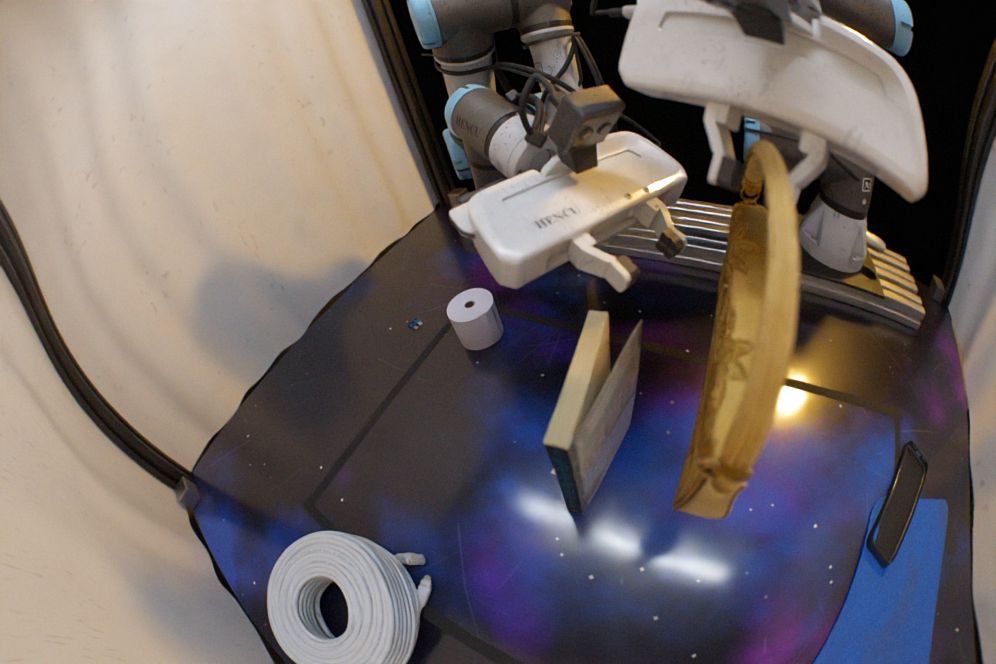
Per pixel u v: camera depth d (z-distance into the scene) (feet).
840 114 0.258
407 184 2.513
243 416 1.647
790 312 0.293
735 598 0.642
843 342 1.046
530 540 0.951
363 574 0.803
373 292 2.140
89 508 0.322
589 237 0.762
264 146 1.516
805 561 0.612
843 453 0.777
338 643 0.648
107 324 0.916
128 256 0.994
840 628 0.308
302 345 1.955
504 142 0.894
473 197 0.794
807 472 0.804
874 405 0.812
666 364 1.263
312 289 2.096
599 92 0.635
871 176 0.776
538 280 1.803
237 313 1.669
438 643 0.759
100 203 0.711
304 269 2.011
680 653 0.582
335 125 1.870
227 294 1.591
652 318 1.437
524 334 1.561
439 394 1.441
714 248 1.455
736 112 0.457
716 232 1.553
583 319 1.535
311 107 1.696
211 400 1.546
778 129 0.980
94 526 0.283
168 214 1.161
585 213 0.763
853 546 0.535
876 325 1.014
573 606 0.779
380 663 0.604
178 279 1.292
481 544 0.974
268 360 1.890
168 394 1.316
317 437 1.425
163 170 1.033
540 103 0.842
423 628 0.800
